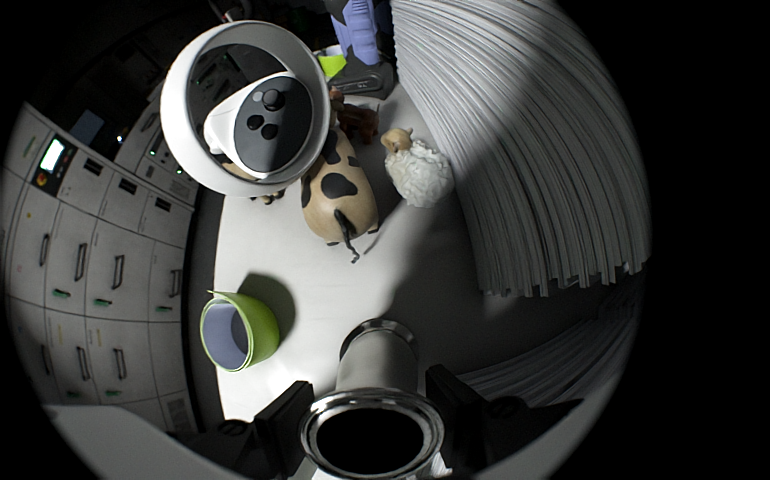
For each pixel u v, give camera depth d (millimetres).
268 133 93
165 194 1175
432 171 105
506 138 59
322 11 3638
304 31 2948
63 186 303
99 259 592
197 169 56
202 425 944
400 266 141
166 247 1166
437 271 130
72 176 362
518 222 63
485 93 60
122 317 679
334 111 119
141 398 544
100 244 610
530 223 54
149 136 961
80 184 436
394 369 65
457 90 85
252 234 194
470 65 59
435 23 60
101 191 610
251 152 99
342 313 144
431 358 111
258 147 98
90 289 489
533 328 81
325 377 131
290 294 162
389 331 118
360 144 186
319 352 139
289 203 190
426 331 120
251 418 132
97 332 453
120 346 587
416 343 117
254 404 137
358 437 51
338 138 113
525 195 55
